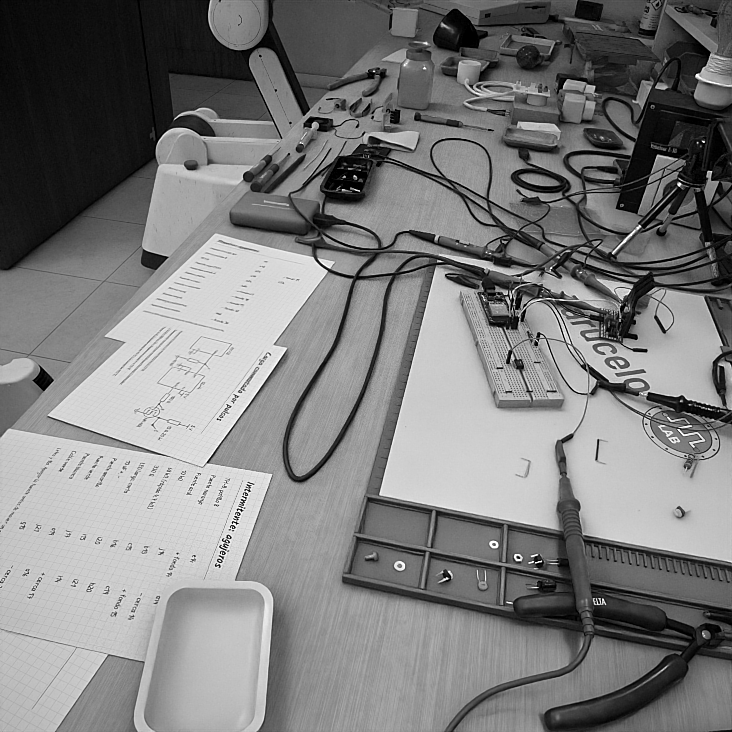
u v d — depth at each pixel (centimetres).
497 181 90.3
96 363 53.5
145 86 263.0
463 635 36.4
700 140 65.2
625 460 47.2
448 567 39.6
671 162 78.5
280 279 65.7
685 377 55.7
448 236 75.8
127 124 255.2
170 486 43.6
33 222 209.9
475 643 36.0
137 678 33.2
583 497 44.1
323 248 71.6
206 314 60.0
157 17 264.3
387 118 109.2
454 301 63.1
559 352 57.5
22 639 34.3
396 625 36.7
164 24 377.4
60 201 222.1
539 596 36.6
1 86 183.2
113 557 38.9
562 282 67.4
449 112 115.0
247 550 40.1
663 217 82.8
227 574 38.5
